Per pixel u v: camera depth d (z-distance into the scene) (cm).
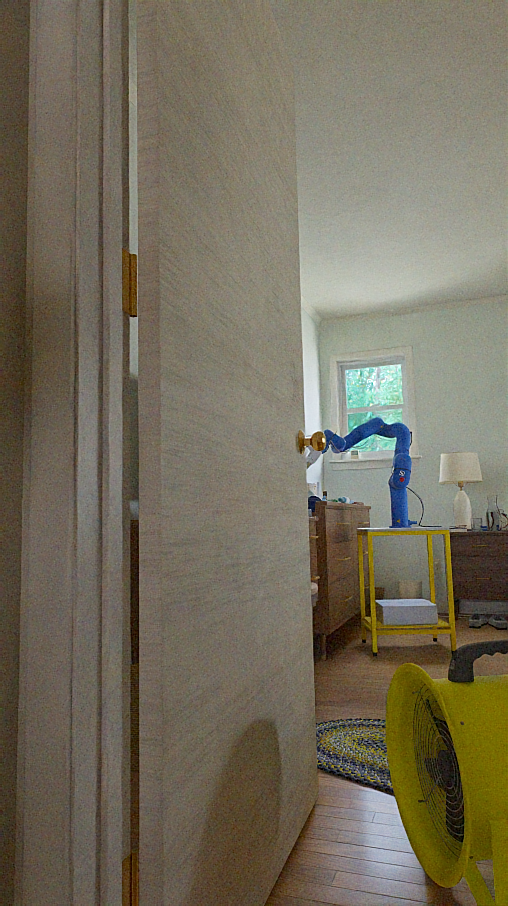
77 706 72.1
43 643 72.4
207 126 111.5
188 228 100.2
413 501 501.5
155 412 86.9
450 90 256.6
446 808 123.7
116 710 77.5
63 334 76.4
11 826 72.2
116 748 77.0
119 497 81.1
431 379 506.3
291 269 167.4
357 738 205.5
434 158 304.1
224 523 107.9
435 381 505.1
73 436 75.3
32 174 81.8
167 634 84.6
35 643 72.6
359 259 418.2
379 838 142.0
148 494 85.9
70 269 77.2
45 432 75.3
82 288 78.1
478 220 368.2
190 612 92.2
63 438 74.9
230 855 101.7
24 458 77.7
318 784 171.9
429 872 117.7
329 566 328.3
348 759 187.5
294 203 175.6
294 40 228.0
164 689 82.9
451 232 382.5
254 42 145.0
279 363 149.7
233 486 113.4
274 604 133.8
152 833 80.8
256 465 127.4
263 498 130.7
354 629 417.5
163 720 82.1
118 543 80.2
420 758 133.8
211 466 103.6
